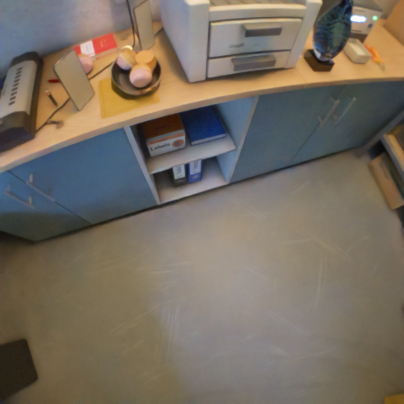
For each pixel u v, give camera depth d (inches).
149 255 47.77
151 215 50.79
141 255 47.75
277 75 23.92
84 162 26.32
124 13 25.33
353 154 56.87
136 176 34.07
